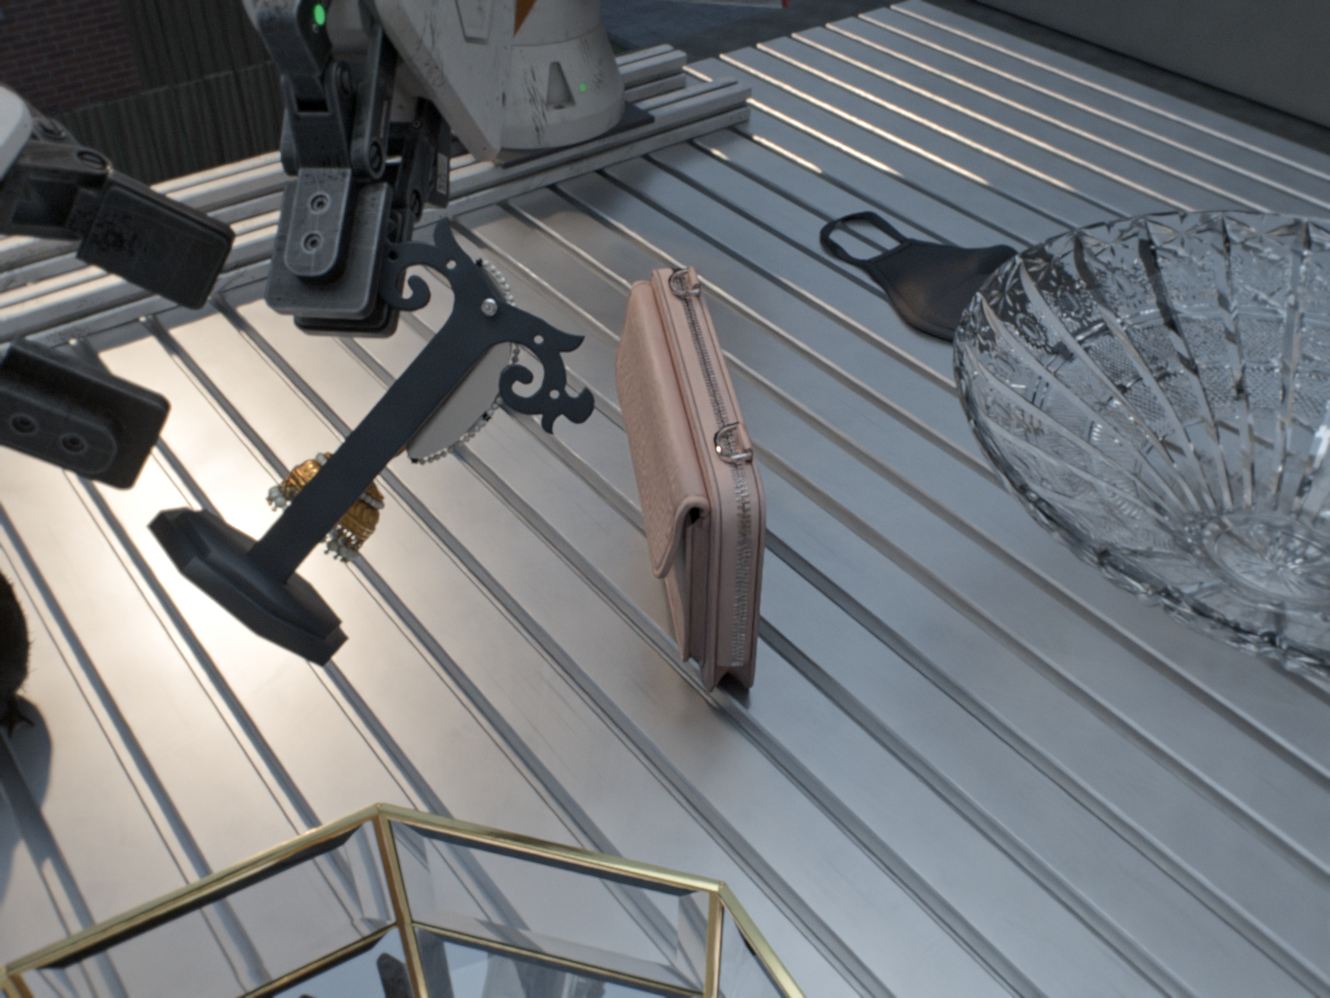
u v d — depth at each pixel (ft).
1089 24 12.065
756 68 3.844
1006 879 1.695
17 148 1.143
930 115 3.593
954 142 3.458
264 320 2.733
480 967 1.572
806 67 3.860
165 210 1.264
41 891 1.666
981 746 1.867
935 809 1.780
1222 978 1.590
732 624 1.808
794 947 1.616
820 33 4.074
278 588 1.200
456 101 1.263
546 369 1.246
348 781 1.806
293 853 1.430
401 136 1.296
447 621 2.050
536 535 2.214
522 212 3.129
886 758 1.848
